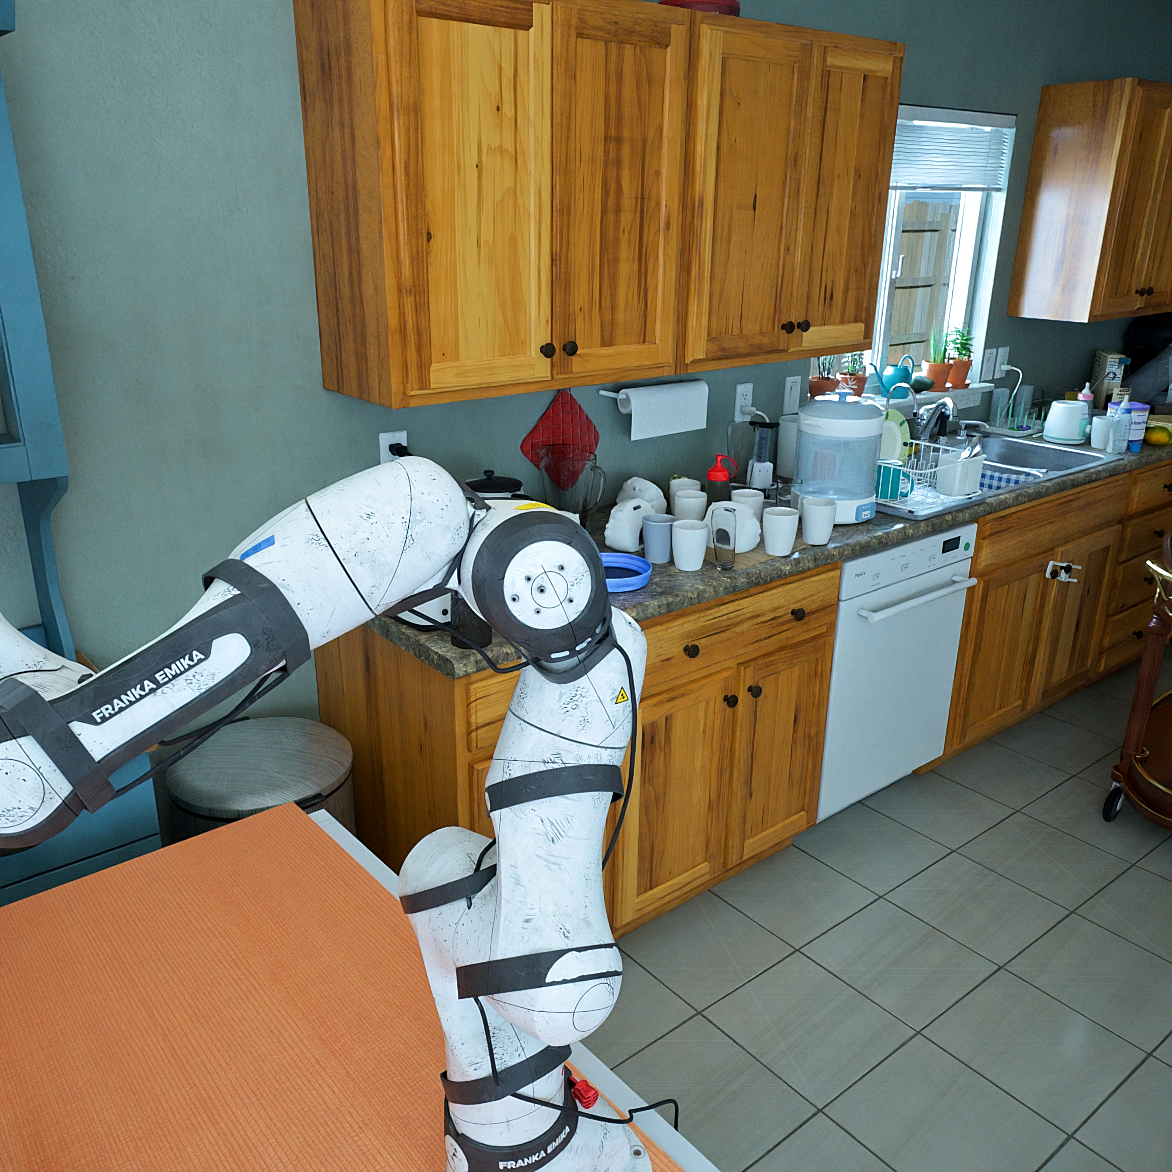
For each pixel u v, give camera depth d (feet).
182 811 6.612
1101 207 11.703
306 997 4.345
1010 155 11.961
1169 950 8.420
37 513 6.054
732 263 8.183
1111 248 11.806
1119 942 8.497
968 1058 7.320
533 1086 3.087
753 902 8.893
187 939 4.679
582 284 7.319
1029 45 11.585
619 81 7.058
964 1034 7.527
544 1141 3.165
